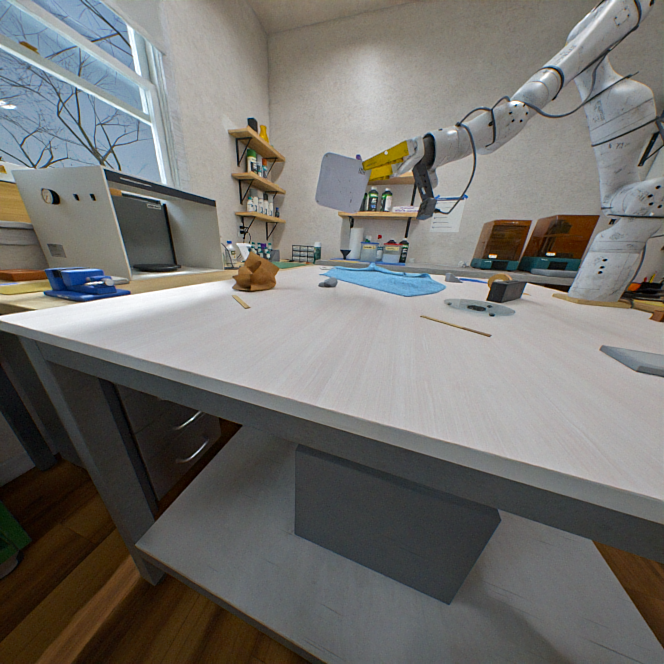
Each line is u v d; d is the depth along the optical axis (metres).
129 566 0.604
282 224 2.129
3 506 0.522
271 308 0.407
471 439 0.142
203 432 0.865
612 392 0.202
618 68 1.255
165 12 1.015
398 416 0.158
